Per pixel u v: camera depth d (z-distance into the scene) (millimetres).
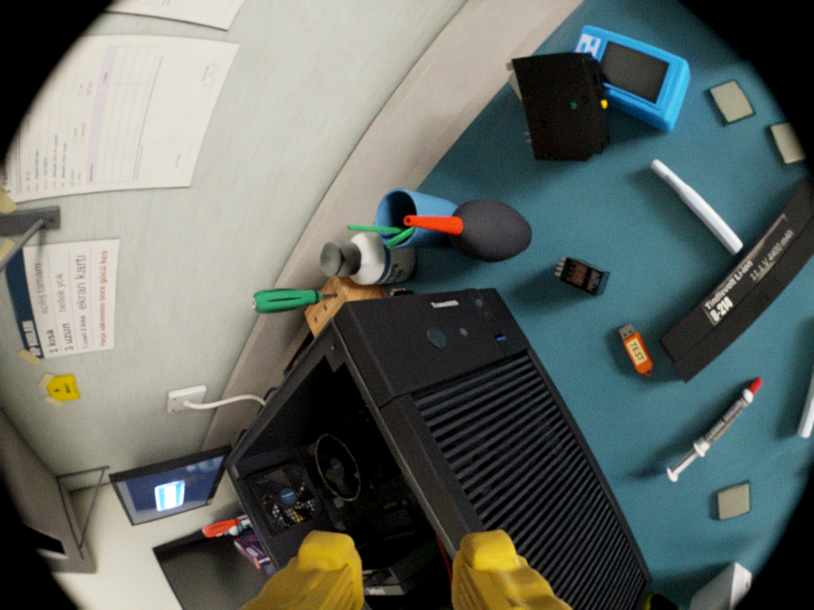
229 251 429
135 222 308
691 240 247
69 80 148
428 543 387
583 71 223
